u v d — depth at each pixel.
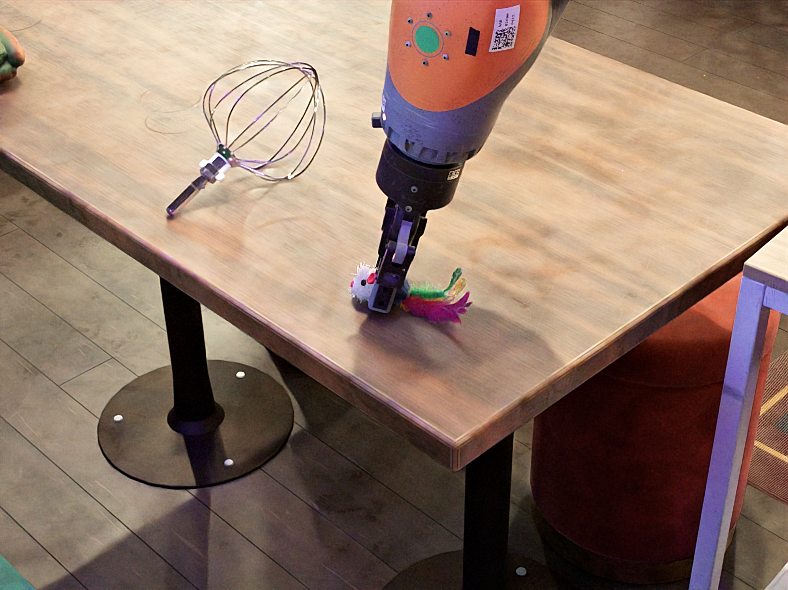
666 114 1.613
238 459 2.215
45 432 2.285
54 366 2.436
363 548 2.055
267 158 1.533
